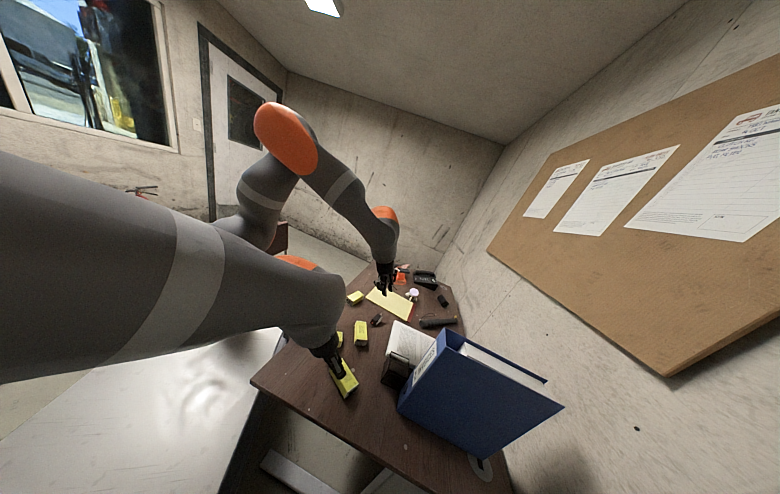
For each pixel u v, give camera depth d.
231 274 0.159
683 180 0.426
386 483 0.535
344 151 2.734
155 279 0.113
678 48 0.620
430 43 1.253
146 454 0.385
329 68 2.081
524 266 0.835
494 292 1.031
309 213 3.261
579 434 0.425
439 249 2.838
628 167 0.569
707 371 0.307
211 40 1.770
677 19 0.676
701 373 0.312
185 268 0.127
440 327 1.005
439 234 2.762
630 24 0.781
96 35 2.947
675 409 0.320
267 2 1.479
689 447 0.293
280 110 0.409
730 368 0.290
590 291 0.514
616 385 0.403
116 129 5.359
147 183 1.798
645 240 0.445
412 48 1.353
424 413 0.498
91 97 3.404
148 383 0.480
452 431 0.490
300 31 1.663
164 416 0.440
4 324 0.071
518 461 0.523
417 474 0.423
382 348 0.722
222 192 2.471
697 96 0.476
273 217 0.603
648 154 0.528
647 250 0.433
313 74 2.379
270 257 0.207
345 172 0.505
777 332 0.268
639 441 0.341
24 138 1.204
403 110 2.358
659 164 0.489
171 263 0.120
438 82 1.596
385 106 2.398
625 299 0.431
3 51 1.077
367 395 0.541
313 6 1.265
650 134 0.549
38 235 0.075
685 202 0.406
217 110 2.053
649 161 0.517
